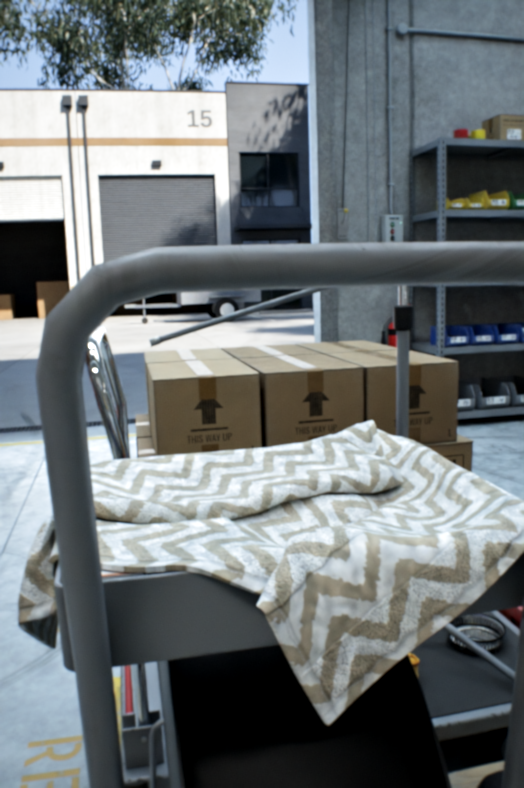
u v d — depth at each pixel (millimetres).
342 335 4428
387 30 4139
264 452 656
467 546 419
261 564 399
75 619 354
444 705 1179
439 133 4333
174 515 515
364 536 412
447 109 4316
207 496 575
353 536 412
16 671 1655
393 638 395
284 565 386
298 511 562
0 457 3846
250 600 407
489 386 4528
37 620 482
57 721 1455
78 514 329
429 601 403
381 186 4311
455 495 544
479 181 4449
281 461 638
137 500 512
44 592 453
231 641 409
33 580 451
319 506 566
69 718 1465
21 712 1488
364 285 322
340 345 2535
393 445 684
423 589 404
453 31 4212
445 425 1983
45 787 1252
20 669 1664
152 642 398
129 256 295
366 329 4457
